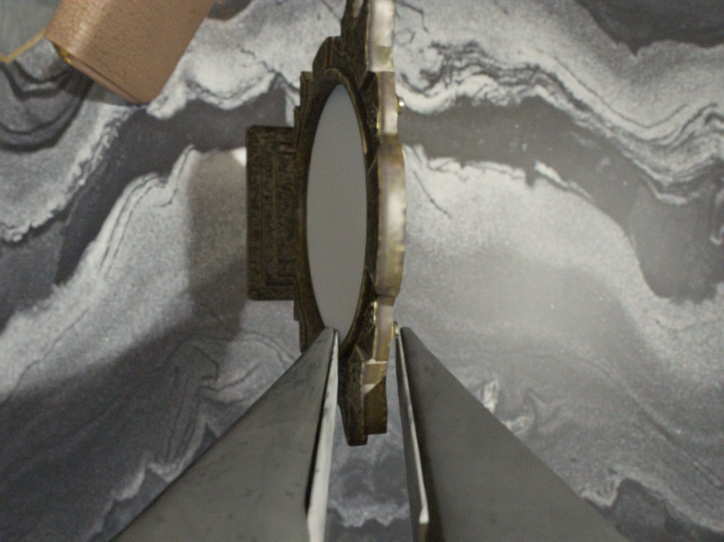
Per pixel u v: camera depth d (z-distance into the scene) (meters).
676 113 0.430
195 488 0.093
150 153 0.473
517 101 0.443
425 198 0.448
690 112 0.429
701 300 0.424
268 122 0.463
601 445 0.428
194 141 0.469
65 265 0.478
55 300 0.478
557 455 0.431
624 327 0.429
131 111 0.476
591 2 0.439
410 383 0.133
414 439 0.109
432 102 0.450
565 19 0.441
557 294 0.435
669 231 0.428
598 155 0.435
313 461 0.105
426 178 0.448
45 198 0.481
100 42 0.376
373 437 0.446
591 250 0.433
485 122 0.445
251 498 0.091
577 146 0.437
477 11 0.448
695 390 0.422
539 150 0.440
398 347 0.154
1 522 0.476
